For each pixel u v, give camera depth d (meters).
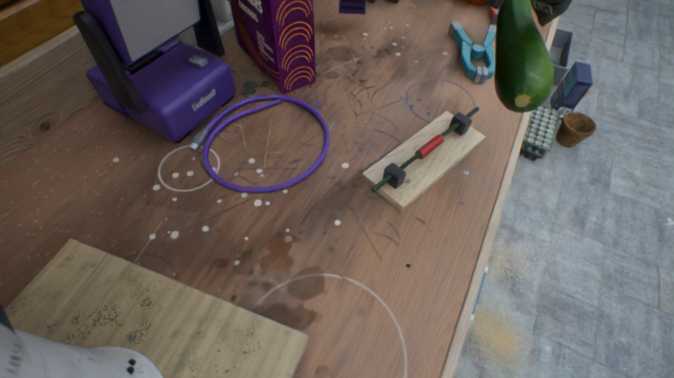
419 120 0.540
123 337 0.345
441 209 0.453
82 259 0.387
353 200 0.455
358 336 0.363
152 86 0.468
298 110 0.543
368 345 0.359
